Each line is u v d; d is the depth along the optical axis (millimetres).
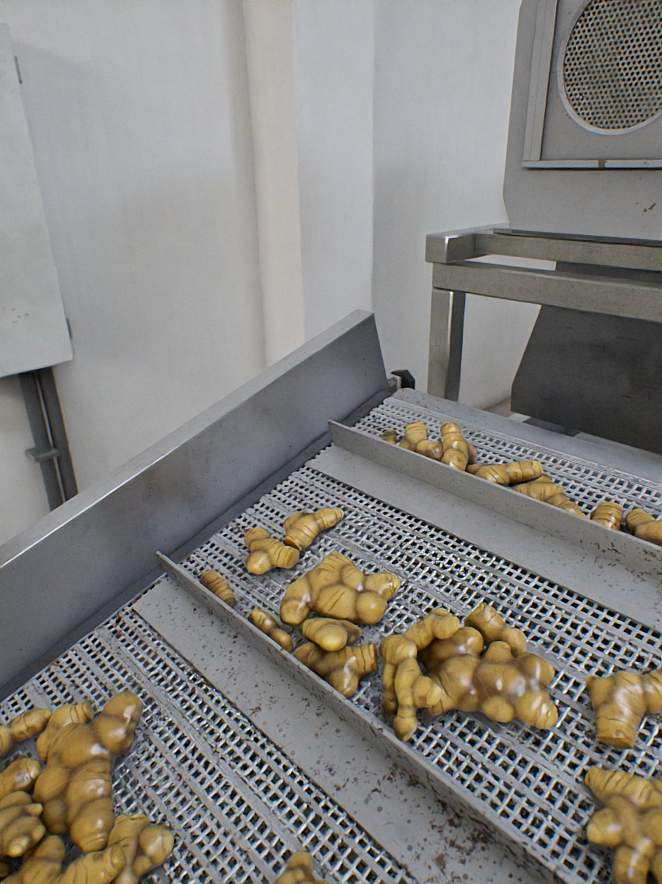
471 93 3097
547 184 814
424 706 456
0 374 1810
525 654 483
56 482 2109
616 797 398
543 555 585
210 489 722
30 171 1715
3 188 1683
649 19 676
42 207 1761
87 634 639
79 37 1851
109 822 464
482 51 3066
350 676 512
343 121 2289
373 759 470
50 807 474
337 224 2410
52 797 479
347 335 806
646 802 390
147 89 2025
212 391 2535
